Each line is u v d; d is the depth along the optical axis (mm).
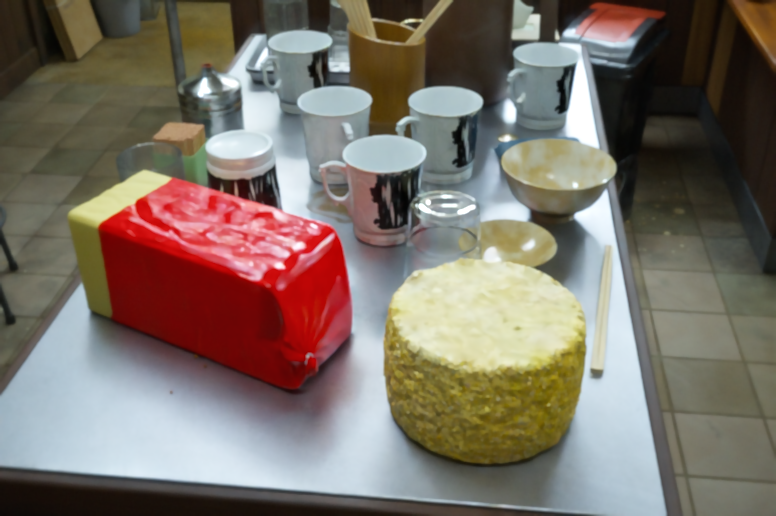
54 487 673
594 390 751
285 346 727
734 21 3006
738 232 2743
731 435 2015
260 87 1314
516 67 1158
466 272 740
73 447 702
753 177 2697
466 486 663
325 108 1080
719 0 3226
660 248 2672
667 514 643
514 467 679
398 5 3388
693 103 3456
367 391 753
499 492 658
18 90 3757
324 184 934
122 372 777
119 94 3711
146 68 3953
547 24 1203
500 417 650
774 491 1877
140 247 762
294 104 1223
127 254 776
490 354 647
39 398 750
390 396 710
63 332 826
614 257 921
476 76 1215
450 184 1055
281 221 777
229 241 752
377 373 772
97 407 740
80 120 3500
